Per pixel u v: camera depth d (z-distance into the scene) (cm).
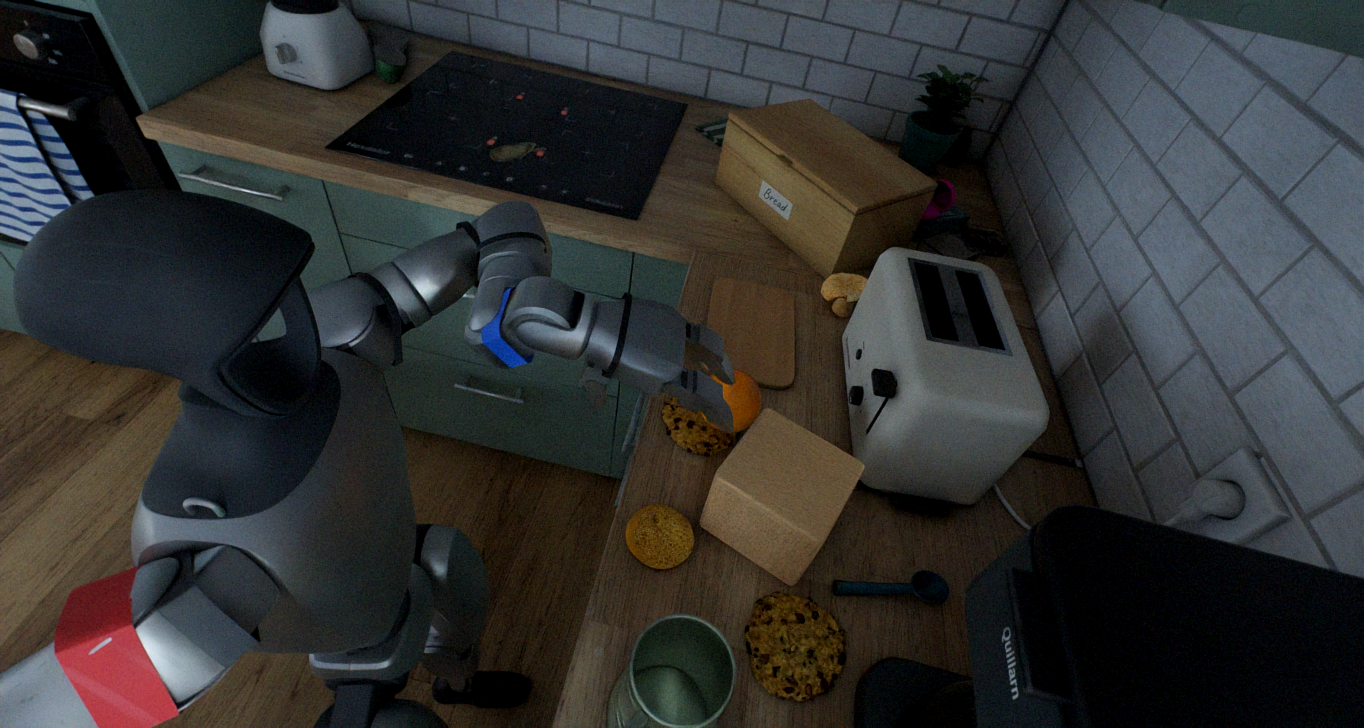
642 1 137.4
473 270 62.4
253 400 37.5
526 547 160.1
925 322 72.0
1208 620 34.1
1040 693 30.5
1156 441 73.5
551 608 150.4
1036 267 111.2
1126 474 77.0
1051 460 85.2
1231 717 30.5
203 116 113.0
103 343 32.2
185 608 37.4
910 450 69.5
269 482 43.4
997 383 66.7
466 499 166.9
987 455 68.7
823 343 95.5
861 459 75.4
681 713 56.9
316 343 44.1
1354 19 38.7
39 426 162.9
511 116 129.6
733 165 117.2
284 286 35.2
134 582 38.2
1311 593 36.3
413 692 133.6
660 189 119.1
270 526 42.5
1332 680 32.7
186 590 37.4
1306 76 65.0
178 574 38.8
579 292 53.6
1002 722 35.4
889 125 146.9
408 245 121.2
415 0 146.4
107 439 163.2
